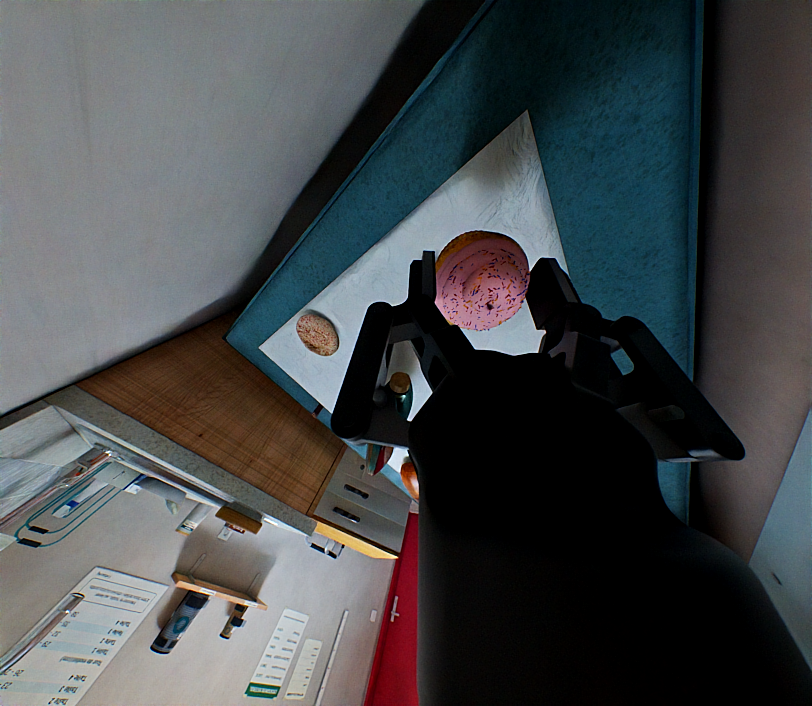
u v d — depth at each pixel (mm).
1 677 939
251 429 463
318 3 120
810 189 122
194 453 380
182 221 188
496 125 149
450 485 61
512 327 238
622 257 174
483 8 124
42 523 1111
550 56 126
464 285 108
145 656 1223
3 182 100
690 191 146
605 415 61
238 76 125
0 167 96
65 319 196
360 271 247
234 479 412
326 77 162
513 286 102
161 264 217
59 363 247
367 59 171
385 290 253
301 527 477
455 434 65
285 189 246
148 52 96
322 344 330
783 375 173
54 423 344
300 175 242
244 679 1485
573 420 60
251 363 456
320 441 581
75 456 693
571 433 62
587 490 59
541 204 167
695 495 398
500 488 58
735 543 330
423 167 174
